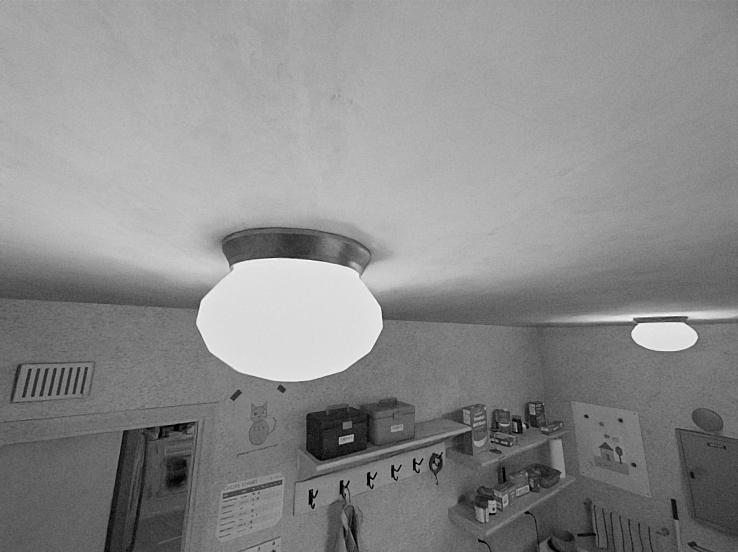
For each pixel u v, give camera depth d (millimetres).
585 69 116
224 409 1231
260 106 137
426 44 107
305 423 1413
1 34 104
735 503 1698
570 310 1095
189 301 950
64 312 1007
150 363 1118
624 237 306
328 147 167
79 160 181
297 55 112
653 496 2019
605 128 148
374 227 288
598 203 230
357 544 1286
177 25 101
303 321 260
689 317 1375
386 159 177
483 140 159
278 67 117
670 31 100
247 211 254
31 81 124
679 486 1922
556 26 100
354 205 240
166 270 493
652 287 596
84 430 980
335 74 120
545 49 108
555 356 2667
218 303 275
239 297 266
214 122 148
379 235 310
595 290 641
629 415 2176
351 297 294
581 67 115
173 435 4118
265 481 1269
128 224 287
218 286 302
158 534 3349
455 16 97
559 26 100
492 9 95
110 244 352
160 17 98
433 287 627
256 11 96
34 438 917
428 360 1945
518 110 137
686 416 1937
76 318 1022
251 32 103
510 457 2260
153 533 3364
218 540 1139
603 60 112
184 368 1177
